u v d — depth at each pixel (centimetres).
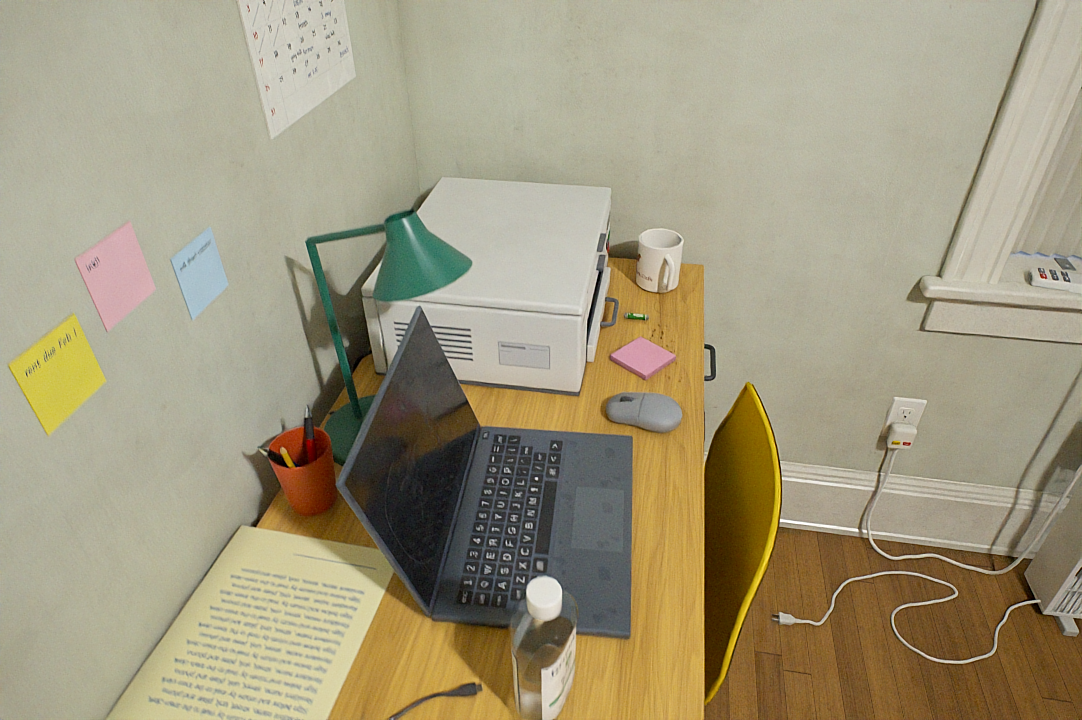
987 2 112.3
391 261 78.5
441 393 93.6
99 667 70.8
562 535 88.2
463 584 82.6
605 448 100.3
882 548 179.1
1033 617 163.3
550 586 64.1
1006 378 150.6
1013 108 118.6
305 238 103.2
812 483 174.5
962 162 126.9
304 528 91.2
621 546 86.7
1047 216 140.7
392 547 74.6
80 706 68.8
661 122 132.1
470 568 84.4
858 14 116.4
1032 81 116.3
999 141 122.0
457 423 96.6
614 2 121.7
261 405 95.9
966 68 118.2
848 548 179.2
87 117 62.8
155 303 73.6
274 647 78.0
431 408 89.9
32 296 59.0
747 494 100.8
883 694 149.4
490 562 85.0
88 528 67.6
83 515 66.8
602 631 77.8
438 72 134.0
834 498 176.6
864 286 144.1
